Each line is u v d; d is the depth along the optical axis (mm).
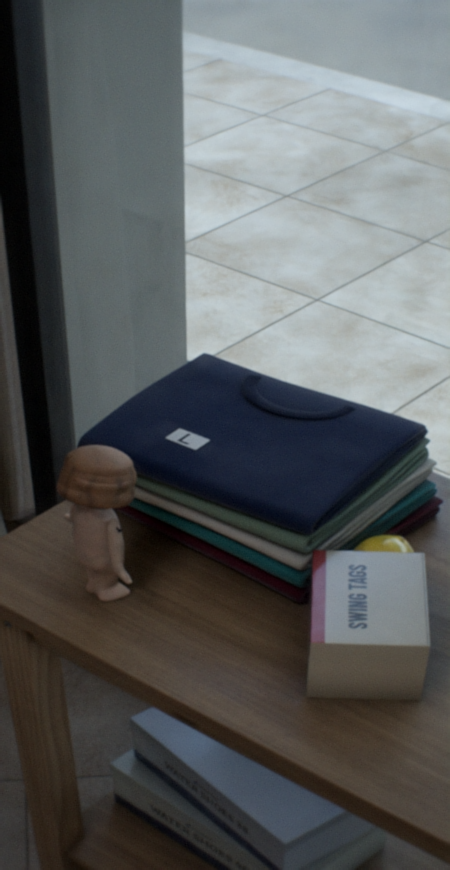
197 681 1419
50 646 1581
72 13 1881
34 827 1898
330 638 1349
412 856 1902
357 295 3402
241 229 3663
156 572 1549
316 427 1546
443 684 1416
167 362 2441
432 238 3634
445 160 4008
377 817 1302
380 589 1404
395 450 1516
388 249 3584
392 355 3195
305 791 1766
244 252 3566
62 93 1946
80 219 2105
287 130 4162
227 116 4242
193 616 1495
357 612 1378
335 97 4367
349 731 1366
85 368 2289
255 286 3433
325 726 1371
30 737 1732
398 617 1372
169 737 1838
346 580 1415
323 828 1734
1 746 2275
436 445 2928
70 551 1576
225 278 3462
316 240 3619
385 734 1363
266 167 3958
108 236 2169
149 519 1591
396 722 1375
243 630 1478
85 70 1955
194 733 1844
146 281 2291
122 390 2389
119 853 1906
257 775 1787
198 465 1489
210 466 1488
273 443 1524
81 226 2114
